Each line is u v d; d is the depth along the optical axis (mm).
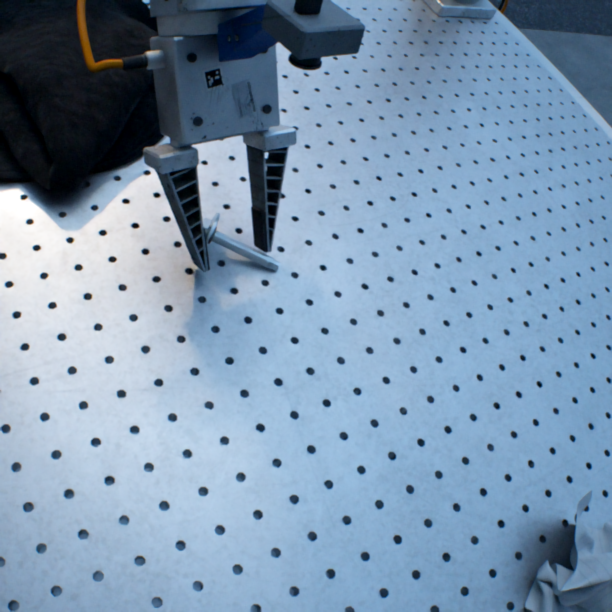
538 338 477
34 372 351
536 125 661
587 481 413
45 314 374
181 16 318
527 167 607
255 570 323
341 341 424
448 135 597
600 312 516
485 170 581
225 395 378
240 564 323
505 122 644
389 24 698
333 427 386
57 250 402
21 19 450
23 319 367
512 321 479
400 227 503
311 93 574
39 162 413
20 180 423
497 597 348
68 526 308
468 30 752
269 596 317
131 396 361
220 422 367
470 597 344
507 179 584
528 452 414
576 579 333
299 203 486
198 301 419
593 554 342
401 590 337
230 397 378
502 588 352
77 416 344
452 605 339
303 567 331
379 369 420
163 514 327
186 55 328
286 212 477
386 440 391
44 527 304
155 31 530
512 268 515
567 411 444
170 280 414
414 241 498
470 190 557
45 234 406
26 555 293
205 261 406
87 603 288
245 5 281
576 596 333
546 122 672
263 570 324
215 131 359
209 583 312
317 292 442
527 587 356
